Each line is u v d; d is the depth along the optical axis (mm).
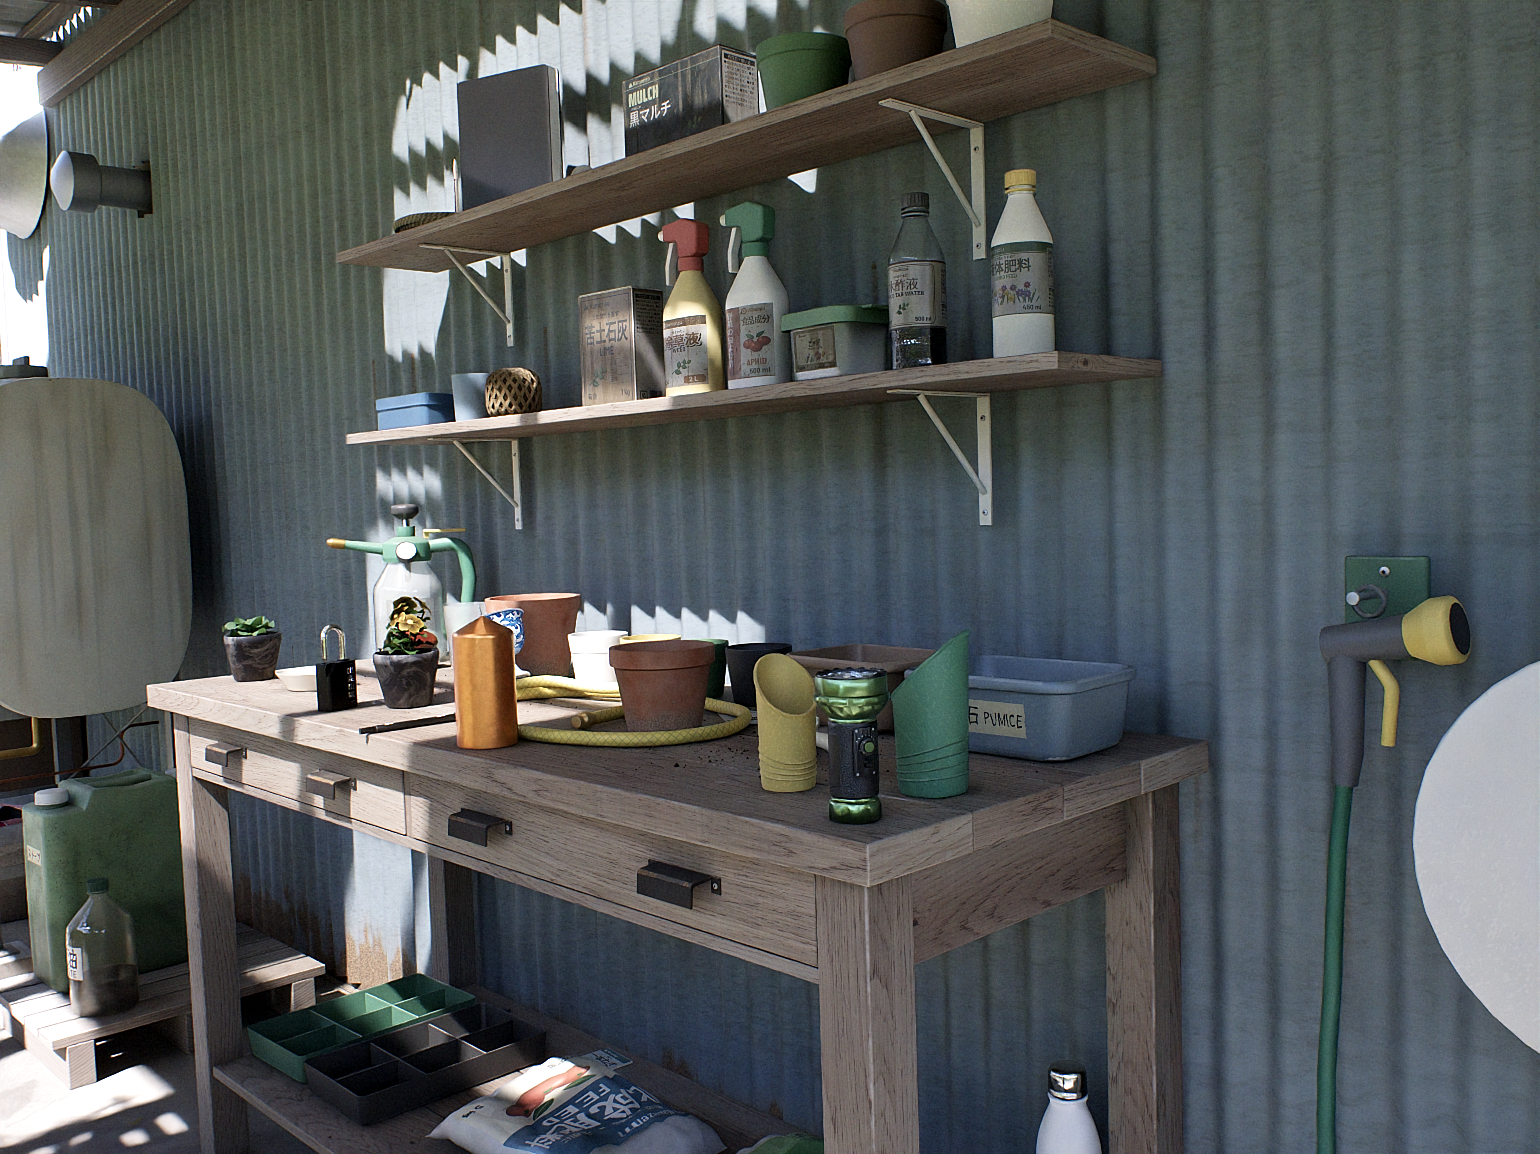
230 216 3211
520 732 1577
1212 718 1466
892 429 1769
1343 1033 1371
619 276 2138
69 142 3973
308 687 2058
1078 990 1601
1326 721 1376
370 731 1656
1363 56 1302
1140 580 1518
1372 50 1300
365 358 2777
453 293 2499
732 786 1292
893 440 1767
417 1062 2126
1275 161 1361
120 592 3136
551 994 2439
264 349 3100
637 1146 1770
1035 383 1497
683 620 2081
